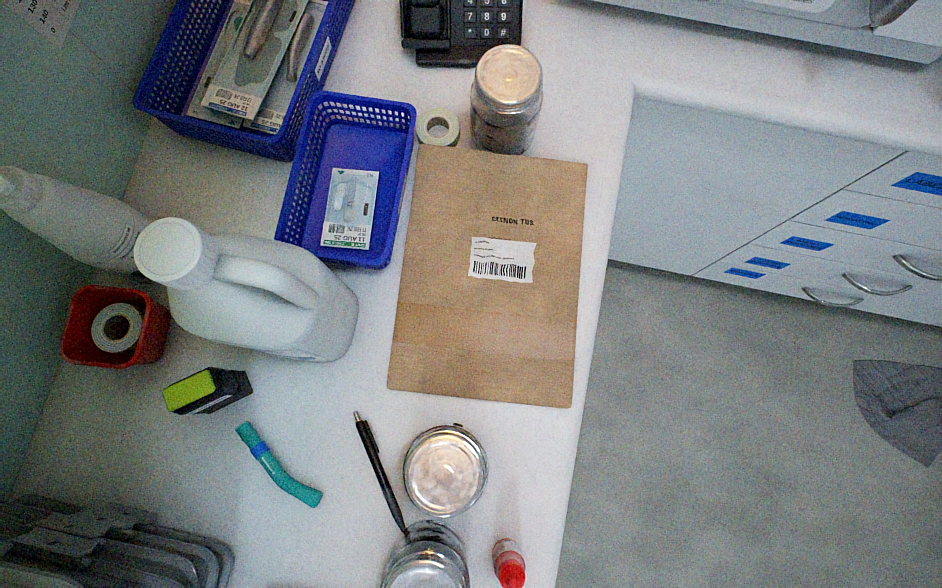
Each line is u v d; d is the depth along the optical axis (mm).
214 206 617
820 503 1396
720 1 608
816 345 1486
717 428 1434
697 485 1402
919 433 1428
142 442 560
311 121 587
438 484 442
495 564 491
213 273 347
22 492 547
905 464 1421
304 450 560
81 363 519
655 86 663
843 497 1400
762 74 665
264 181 624
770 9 604
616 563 1358
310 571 535
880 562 1367
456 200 615
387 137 636
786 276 1250
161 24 621
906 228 906
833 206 885
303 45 646
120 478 552
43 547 398
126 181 617
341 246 602
